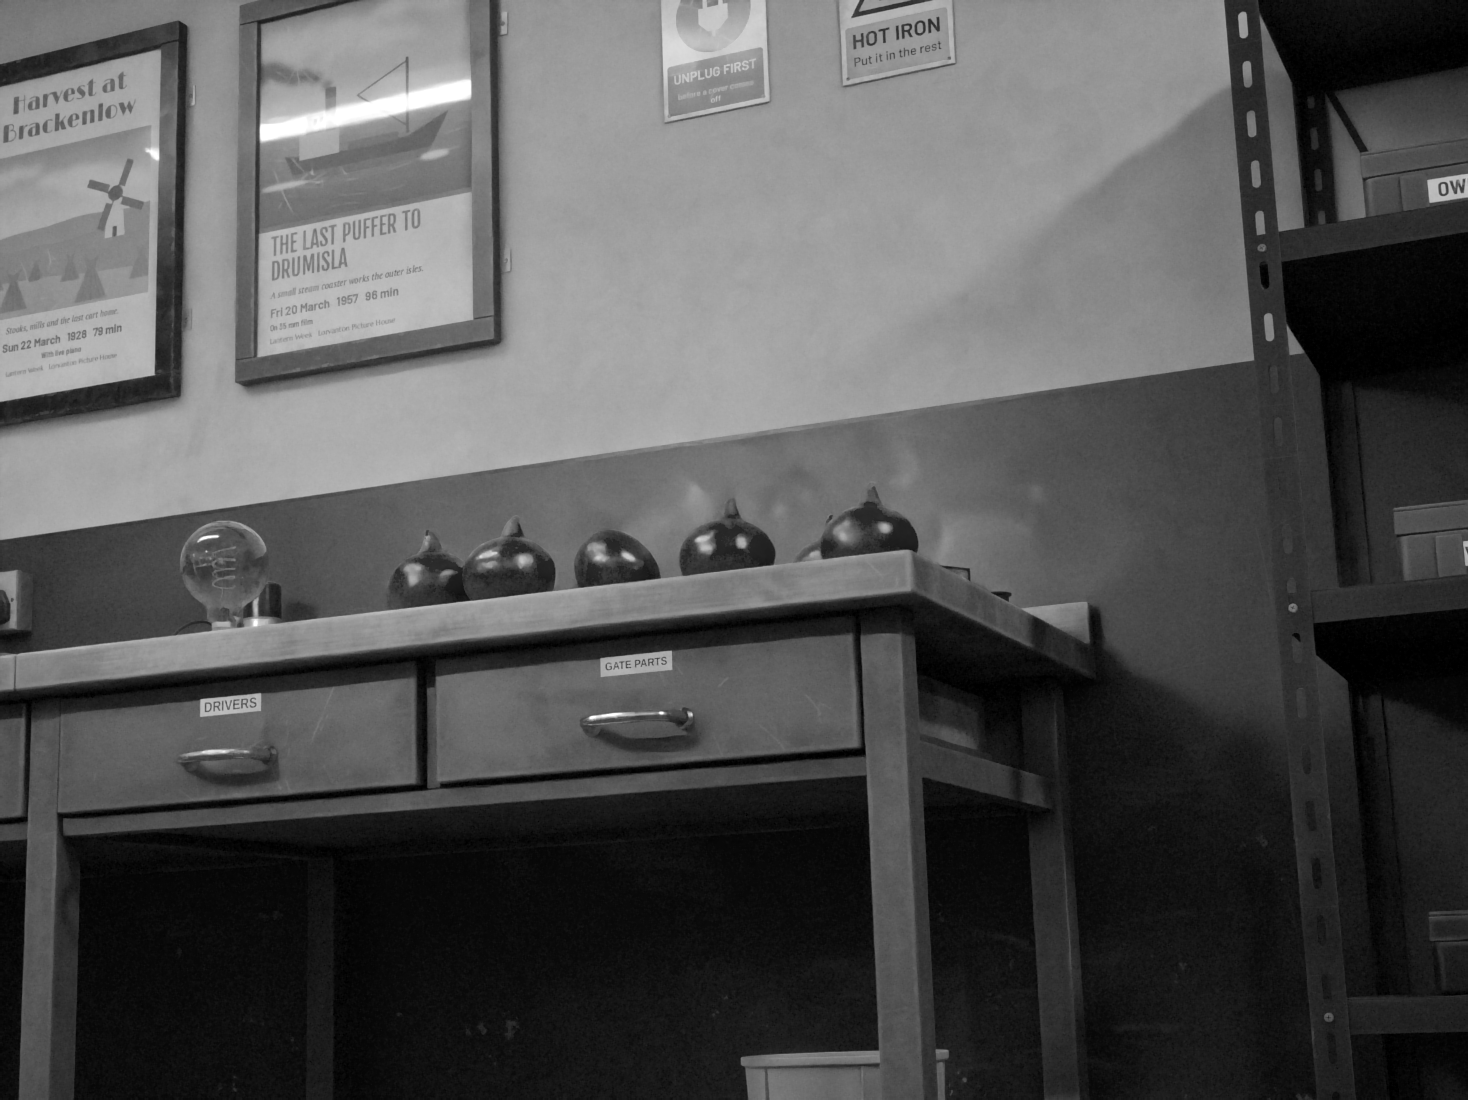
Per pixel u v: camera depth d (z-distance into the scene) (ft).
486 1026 9.006
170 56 10.508
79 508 10.337
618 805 7.657
